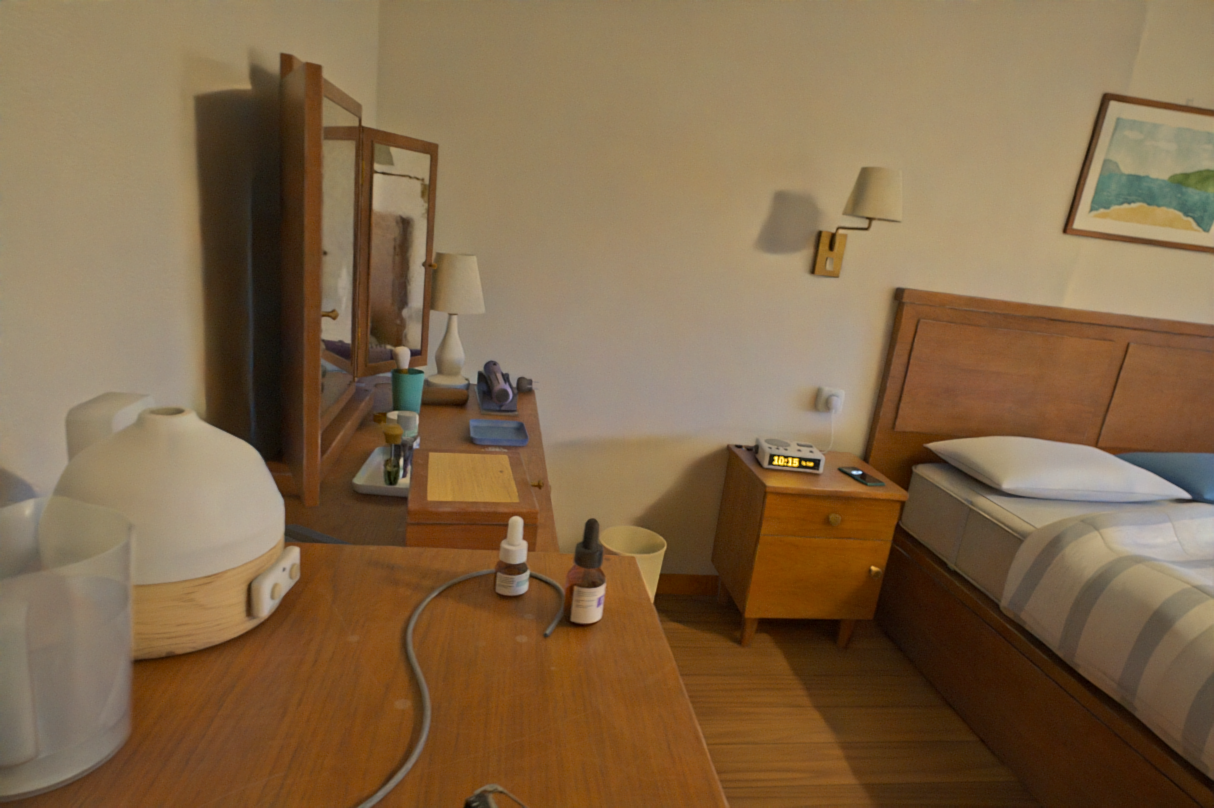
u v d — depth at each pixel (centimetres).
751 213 223.0
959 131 226.6
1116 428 261.8
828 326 237.9
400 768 42.3
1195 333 255.2
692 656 219.2
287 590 55.8
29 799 37.7
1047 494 212.8
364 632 54.9
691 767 45.4
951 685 210.0
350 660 51.4
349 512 111.8
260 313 114.6
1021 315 242.0
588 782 43.1
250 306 109.8
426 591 61.8
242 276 105.4
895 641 239.6
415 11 192.5
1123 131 234.8
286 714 45.4
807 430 247.5
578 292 221.0
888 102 220.3
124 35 70.3
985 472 215.8
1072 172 236.9
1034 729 178.3
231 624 51.1
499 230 212.0
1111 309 254.0
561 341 224.4
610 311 224.3
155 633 48.0
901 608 237.7
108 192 69.1
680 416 238.2
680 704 51.4
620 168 212.7
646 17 202.3
